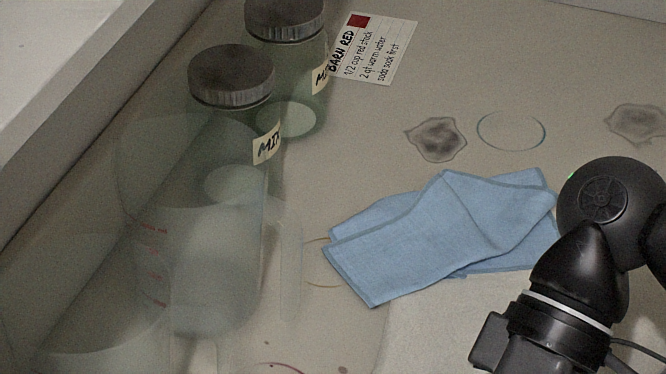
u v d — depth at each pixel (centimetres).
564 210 81.7
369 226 114.4
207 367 102.7
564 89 132.6
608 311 79.9
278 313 107.4
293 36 118.0
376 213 115.3
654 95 131.9
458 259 110.2
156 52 117.3
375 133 126.5
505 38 139.8
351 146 124.9
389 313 107.4
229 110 110.5
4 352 98.6
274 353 104.0
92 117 108.2
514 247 113.2
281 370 102.6
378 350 104.3
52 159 103.3
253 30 118.7
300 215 117.0
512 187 117.3
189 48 119.6
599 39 139.8
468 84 133.1
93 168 106.0
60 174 105.1
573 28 141.5
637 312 107.9
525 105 130.4
